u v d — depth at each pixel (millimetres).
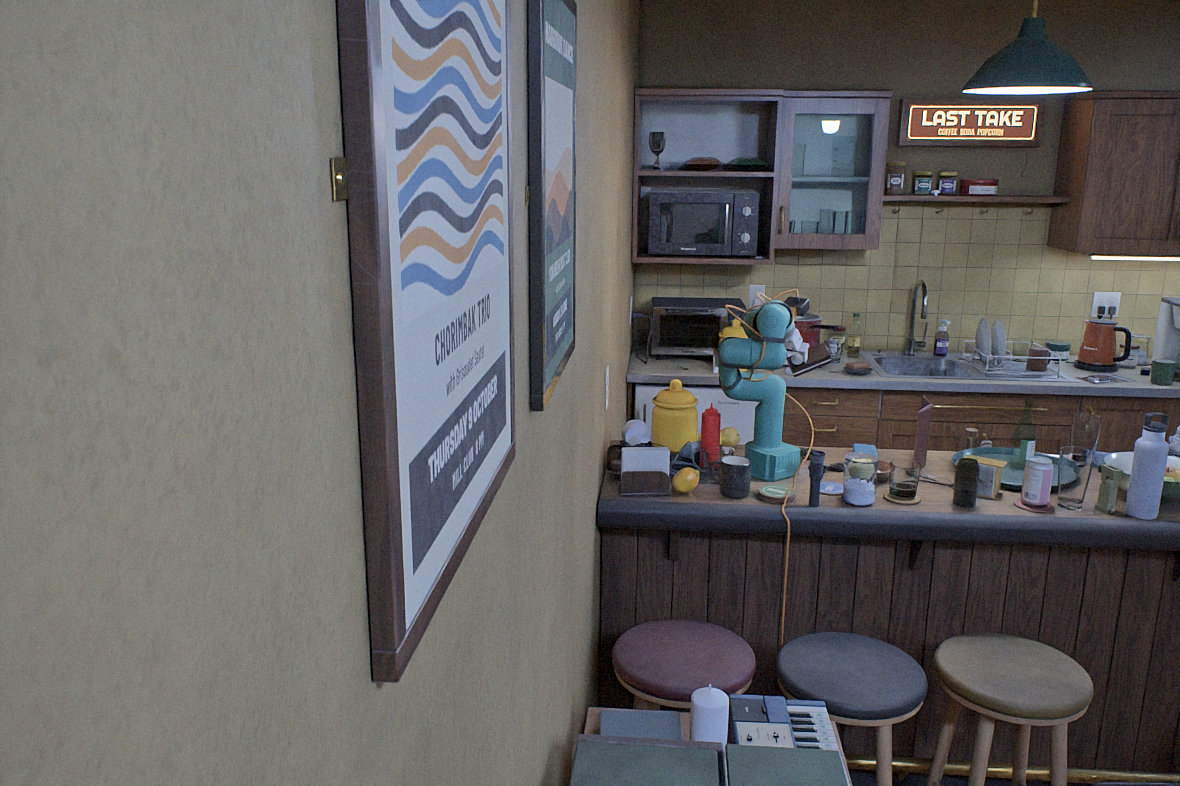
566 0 1344
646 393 4018
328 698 514
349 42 495
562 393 1602
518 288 1110
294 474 458
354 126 506
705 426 2732
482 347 824
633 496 2537
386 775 628
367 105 502
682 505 2445
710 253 4068
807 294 4457
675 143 4337
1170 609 2541
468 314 763
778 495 2499
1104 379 3922
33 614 271
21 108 260
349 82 500
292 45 440
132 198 314
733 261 4044
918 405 3958
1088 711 2633
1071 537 2354
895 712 2068
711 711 1751
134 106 314
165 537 341
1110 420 3910
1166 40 4067
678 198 4025
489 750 1008
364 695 576
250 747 417
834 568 2599
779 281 4454
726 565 2625
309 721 487
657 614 2680
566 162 1418
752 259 4047
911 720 2688
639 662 2224
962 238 4333
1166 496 2459
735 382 2629
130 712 322
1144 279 4304
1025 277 4349
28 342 265
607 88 2425
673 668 2195
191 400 357
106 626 306
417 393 615
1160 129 3858
